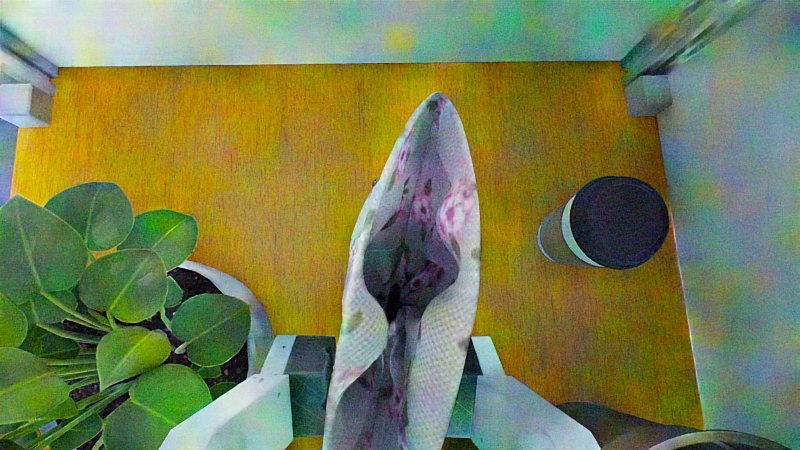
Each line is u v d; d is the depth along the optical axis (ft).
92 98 1.295
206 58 1.292
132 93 1.304
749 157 1.034
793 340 0.938
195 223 0.831
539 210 1.294
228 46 1.235
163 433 0.591
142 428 0.571
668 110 1.310
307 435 0.323
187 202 1.252
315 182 1.279
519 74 1.372
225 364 0.842
